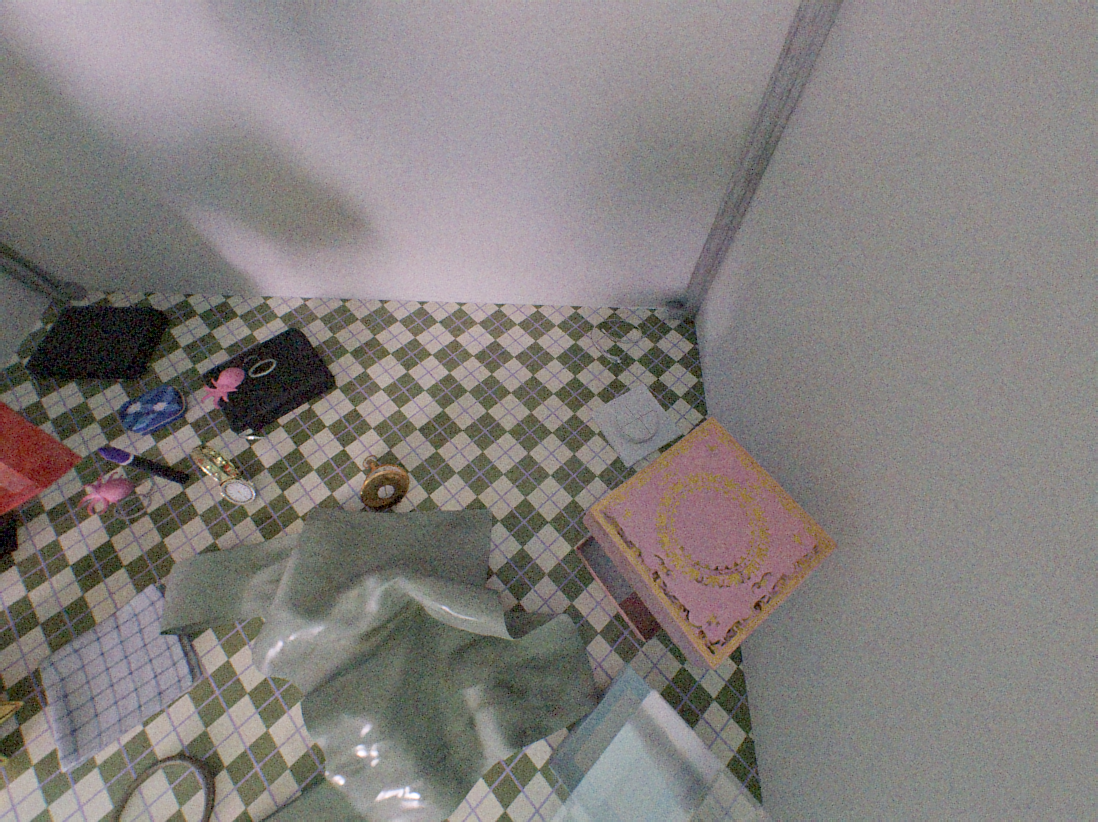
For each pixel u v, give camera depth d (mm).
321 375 482
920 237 204
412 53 312
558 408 499
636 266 501
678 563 222
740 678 384
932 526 194
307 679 370
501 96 338
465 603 321
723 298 460
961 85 185
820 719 272
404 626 381
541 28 298
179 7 290
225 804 335
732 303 435
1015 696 157
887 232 226
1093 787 133
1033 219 155
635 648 392
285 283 537
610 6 286
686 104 341
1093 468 135
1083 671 137
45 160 392
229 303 553
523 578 416
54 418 475
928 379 198
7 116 357
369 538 403
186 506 436
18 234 472
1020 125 160
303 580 351
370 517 414
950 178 189
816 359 287
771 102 321
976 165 177
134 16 295
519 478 460
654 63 316
